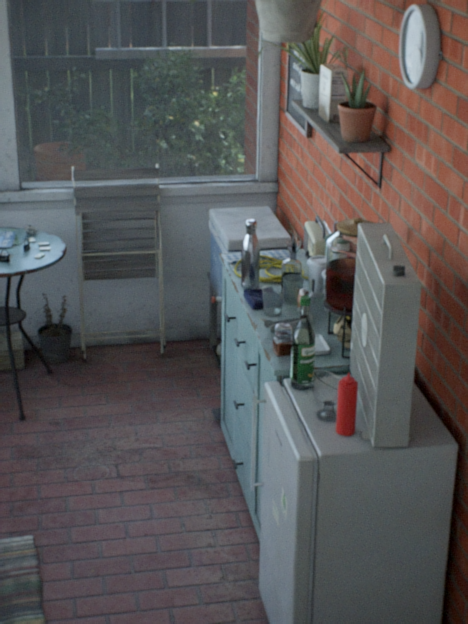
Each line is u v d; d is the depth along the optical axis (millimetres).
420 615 3417
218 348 5634
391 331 3010
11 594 3877
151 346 5735
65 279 5567
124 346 5730
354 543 3268
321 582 3301
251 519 4323
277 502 3441
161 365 5536
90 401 5179
